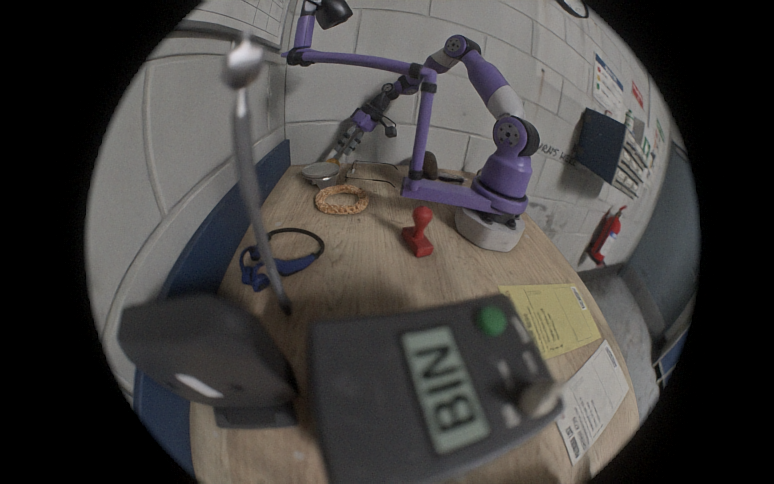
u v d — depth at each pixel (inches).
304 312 10.12
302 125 23.02
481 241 15.34
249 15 5.59
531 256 15.64
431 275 13.11
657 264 41.12
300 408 6.40
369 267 13.10
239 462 3.30
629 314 48.90
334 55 9.28
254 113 13.89
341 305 10.79
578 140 26.94
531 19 12.96
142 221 4.22
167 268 6.05
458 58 12.47
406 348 4.98
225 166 11.43
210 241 9.31
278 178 21.05
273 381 4.43
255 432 4.88
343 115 23.19
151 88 2.19
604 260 57.60
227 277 10.80
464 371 4.54
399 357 4.82
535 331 10.08
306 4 6.83
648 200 40.88
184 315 2.86
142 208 4.14
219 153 10.21
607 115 18.63
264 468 3.59
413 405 3.87
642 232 52.82
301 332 9.24
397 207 18.86
